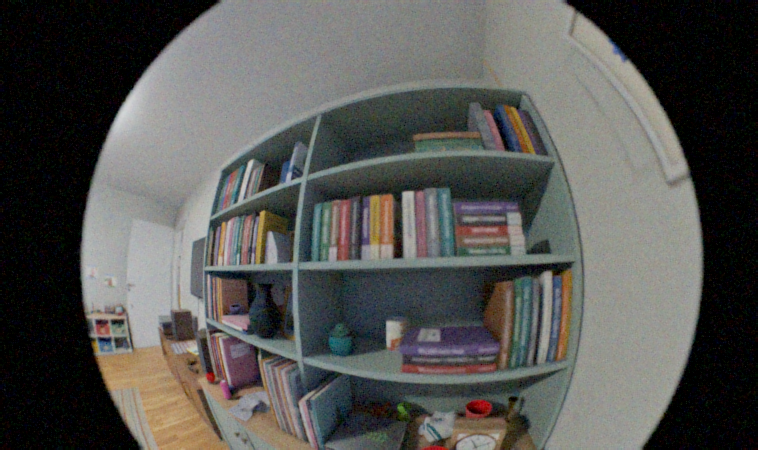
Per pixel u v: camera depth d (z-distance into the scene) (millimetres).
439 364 421
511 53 327
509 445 352
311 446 402
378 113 600
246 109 819
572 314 338
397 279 740
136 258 954
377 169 520
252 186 684
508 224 404
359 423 534
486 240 418
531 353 360
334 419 495
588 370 245
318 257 520
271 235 622
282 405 454
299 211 534
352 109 567
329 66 681
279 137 651
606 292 237
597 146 194
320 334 602
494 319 464
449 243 439
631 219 148
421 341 466
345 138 744
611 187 191
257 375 786
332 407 501
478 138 442
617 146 131
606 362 189
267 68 552
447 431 487
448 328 581
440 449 361
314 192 591
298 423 434
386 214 491
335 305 720
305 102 948
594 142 199
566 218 364
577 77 135
